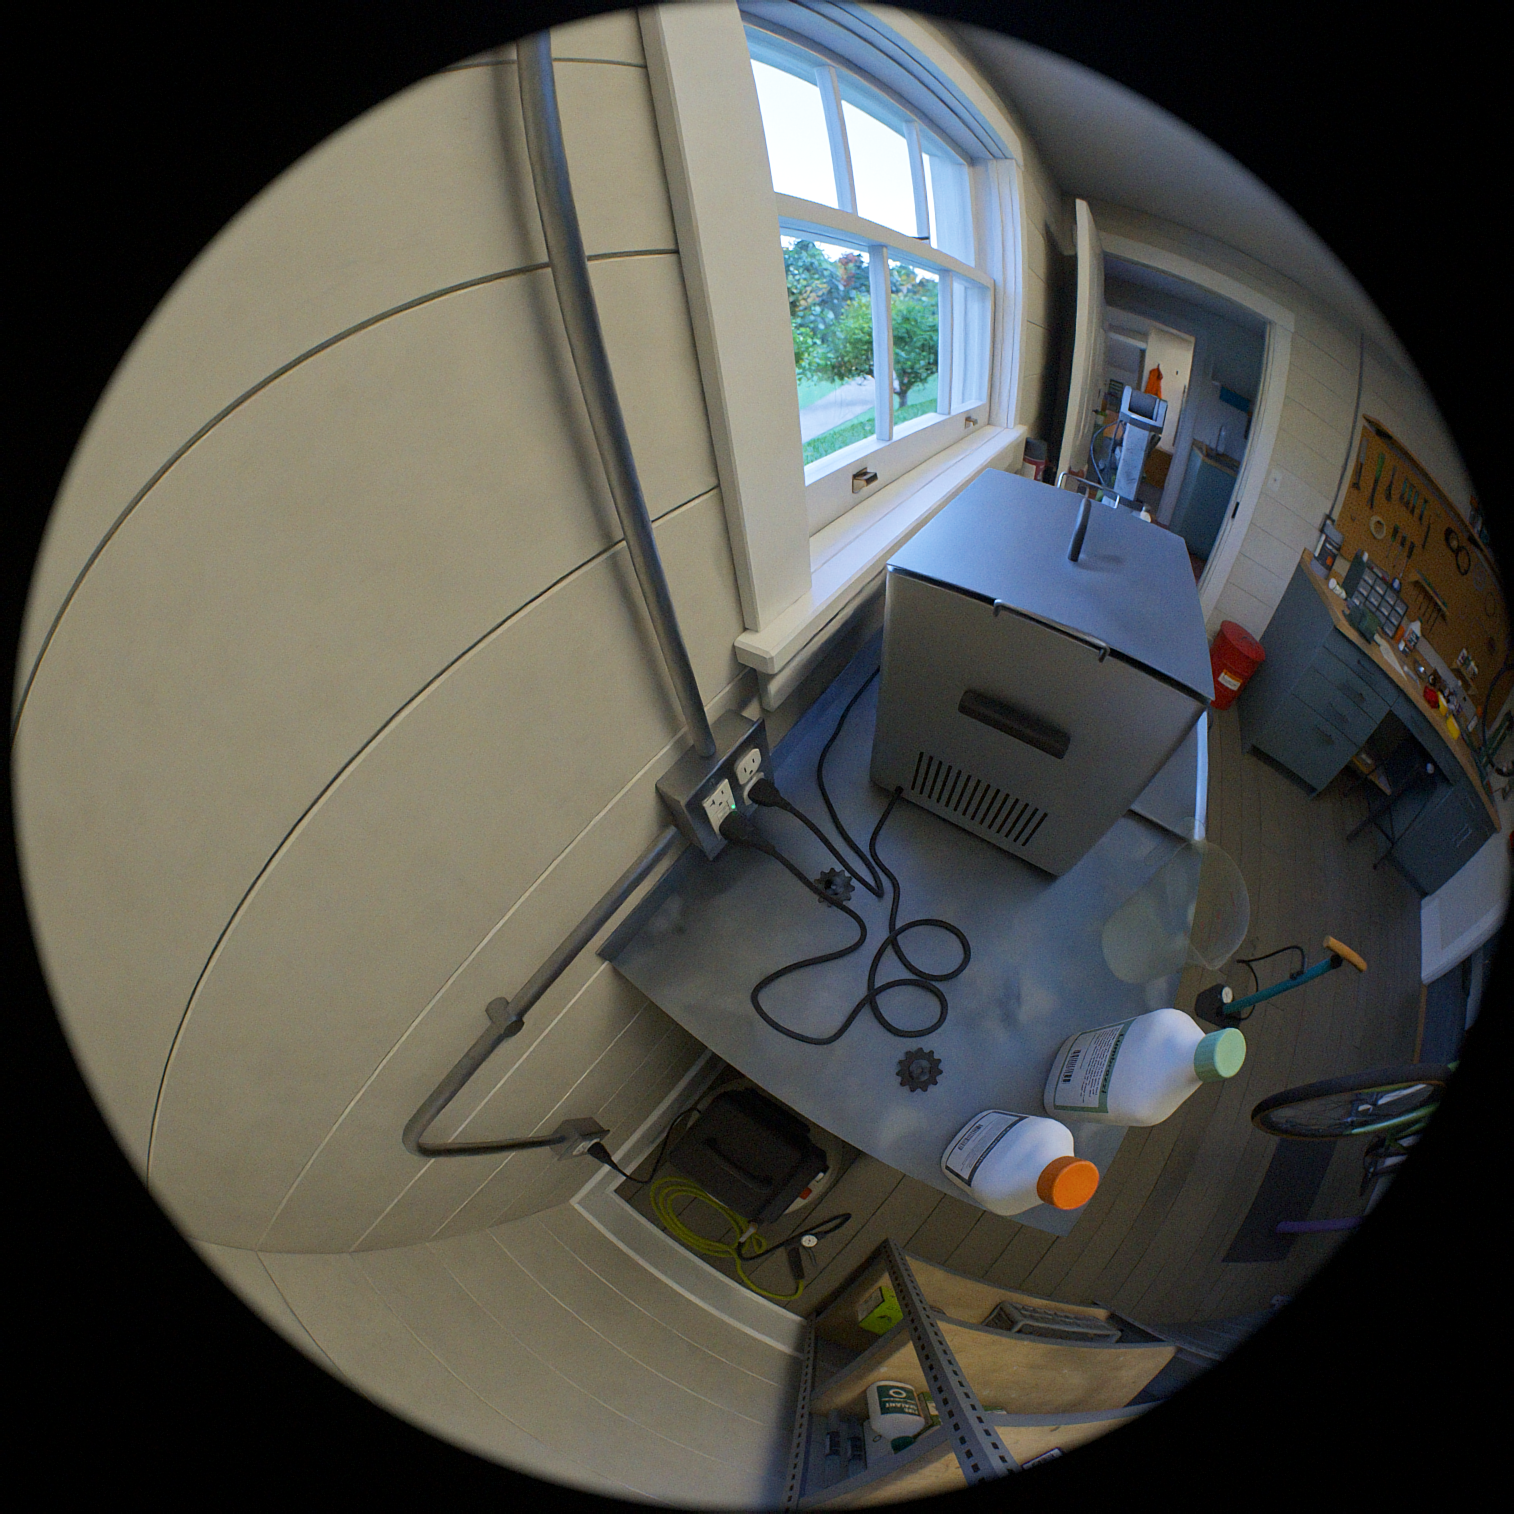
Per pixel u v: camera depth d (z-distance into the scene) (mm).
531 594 233
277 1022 145
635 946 473
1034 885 460
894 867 500
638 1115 823
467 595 200
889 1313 482
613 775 359
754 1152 696
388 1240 228
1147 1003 346
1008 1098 327
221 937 113
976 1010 390
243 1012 120
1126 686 261
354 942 199
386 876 212
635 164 99
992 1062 353
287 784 144
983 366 779
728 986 439
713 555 342
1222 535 1356
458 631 205
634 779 385
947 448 767
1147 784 299
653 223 141
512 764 272
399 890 223
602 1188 840
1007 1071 344
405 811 214
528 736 274
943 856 500
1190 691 230
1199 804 470
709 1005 428
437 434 143
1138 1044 220
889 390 517
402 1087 252
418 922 242
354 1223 181
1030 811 411
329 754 163
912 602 340
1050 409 1450
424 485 152
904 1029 391
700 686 404
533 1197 559
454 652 208
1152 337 2483
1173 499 2770
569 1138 512
